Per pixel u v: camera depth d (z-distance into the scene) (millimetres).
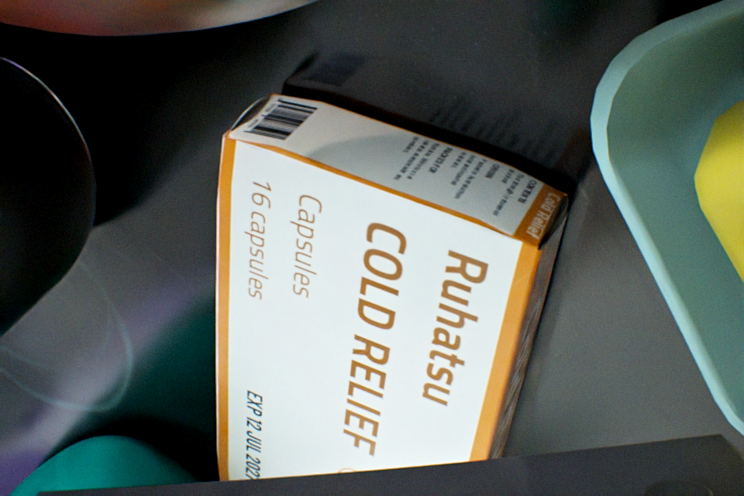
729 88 167
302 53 206
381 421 221
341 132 200
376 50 198
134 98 231
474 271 189
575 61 182
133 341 278
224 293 220
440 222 186
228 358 231
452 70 194
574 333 215
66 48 231
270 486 103
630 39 176
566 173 196
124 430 304
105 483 282
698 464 98
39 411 319
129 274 264
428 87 198
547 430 233
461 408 209
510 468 102
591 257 203
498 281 188
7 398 323
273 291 213
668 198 172
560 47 182
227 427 245
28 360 306
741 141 151
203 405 281
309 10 200
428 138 201
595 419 225
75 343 291
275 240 205
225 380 235
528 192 192
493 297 191
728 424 211
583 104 186
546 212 190
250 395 234
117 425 304
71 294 279
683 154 173
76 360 295
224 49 213
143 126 234
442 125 201
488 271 188
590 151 191
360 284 202
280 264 208
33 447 333
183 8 113
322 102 207
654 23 172
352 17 197
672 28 148
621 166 166
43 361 303
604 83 158
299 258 205
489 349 198
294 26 203
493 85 192
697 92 168
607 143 163
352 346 212
